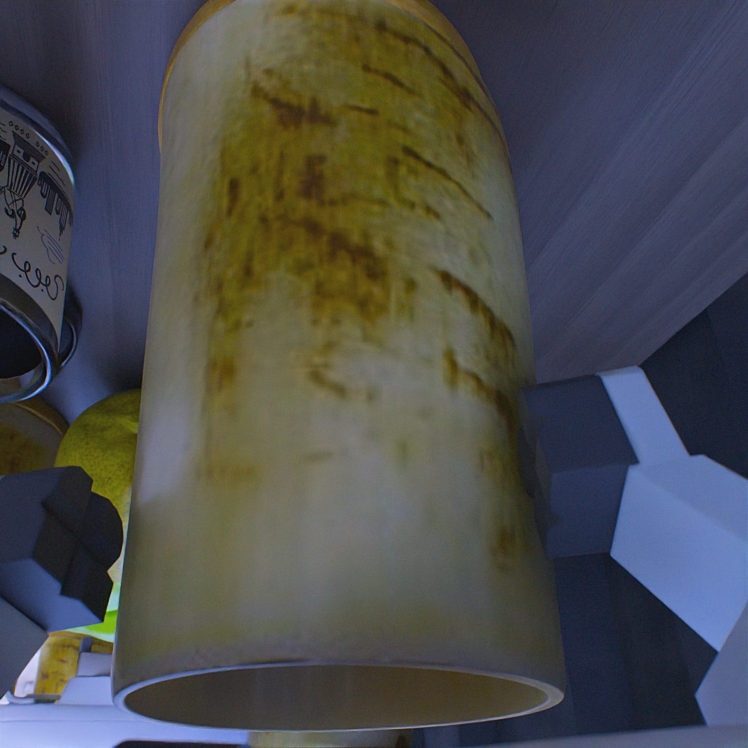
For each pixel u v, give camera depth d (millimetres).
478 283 104
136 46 137
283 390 84
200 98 118
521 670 80
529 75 142
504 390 98
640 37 136
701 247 187
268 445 81
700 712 197
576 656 263
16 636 85
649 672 243
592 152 159
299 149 103
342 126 106
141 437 99
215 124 112
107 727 438
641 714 244
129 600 85
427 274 97
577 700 256
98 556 93
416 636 72
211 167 108
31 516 81
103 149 157
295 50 113
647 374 238
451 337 94
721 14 133
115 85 144
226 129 110
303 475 78
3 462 236
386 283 93
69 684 449
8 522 81
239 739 468
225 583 74
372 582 73
